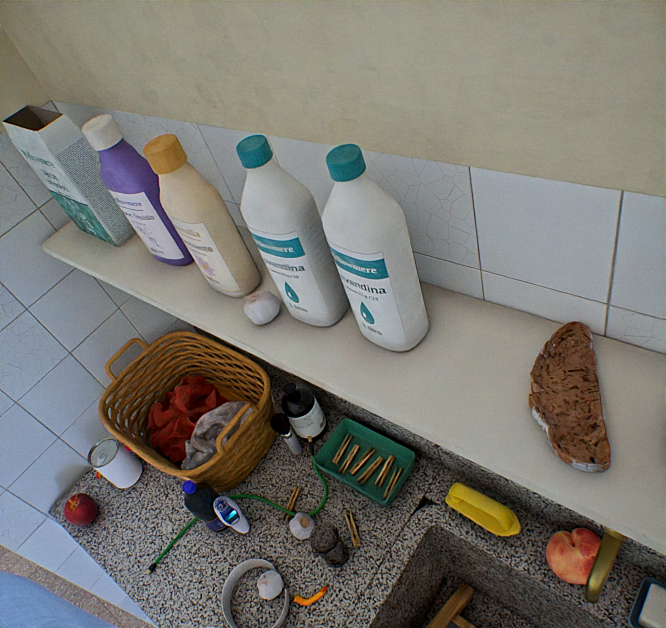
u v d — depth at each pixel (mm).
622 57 409
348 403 1198
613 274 558
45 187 1118
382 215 553
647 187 469
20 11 903
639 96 421
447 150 572
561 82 449
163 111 856
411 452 1124
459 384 634
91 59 875
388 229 557
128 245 1030
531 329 658
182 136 876
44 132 878
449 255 690
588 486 520
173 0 661
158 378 1393
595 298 595
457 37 476
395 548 1046
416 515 1077
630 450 532
